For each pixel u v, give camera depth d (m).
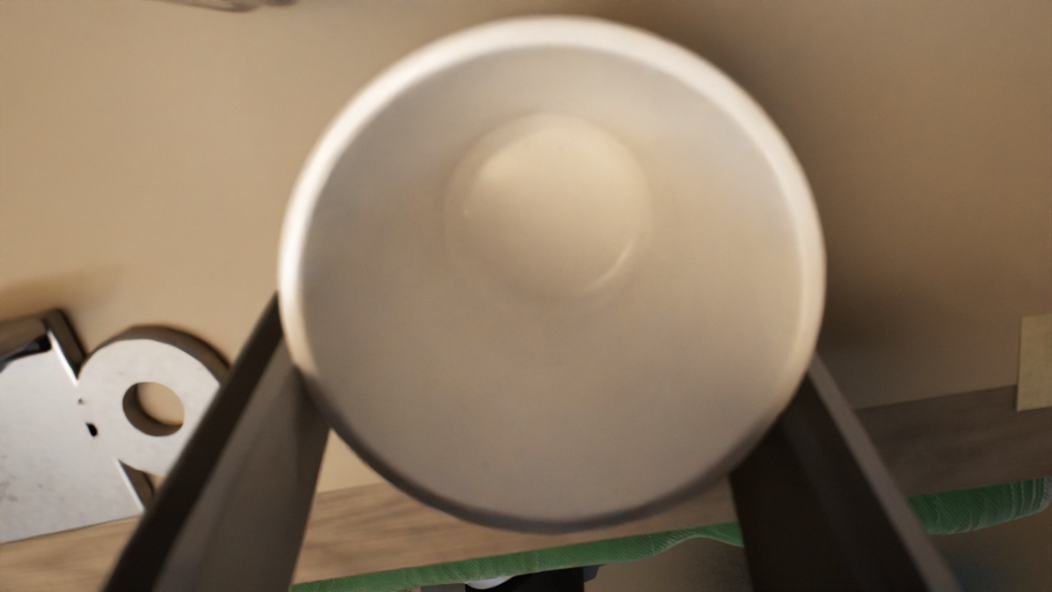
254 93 0.134
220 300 0.150
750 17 0.127
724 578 1.282
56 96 0.136
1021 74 0.130
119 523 0.171
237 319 0.151
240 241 0.145
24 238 0.146
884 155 0.135
